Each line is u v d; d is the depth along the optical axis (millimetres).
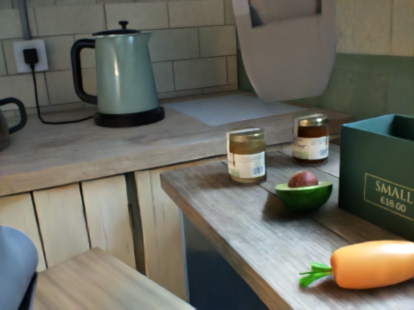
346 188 537
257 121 957
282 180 667
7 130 855
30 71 1193
